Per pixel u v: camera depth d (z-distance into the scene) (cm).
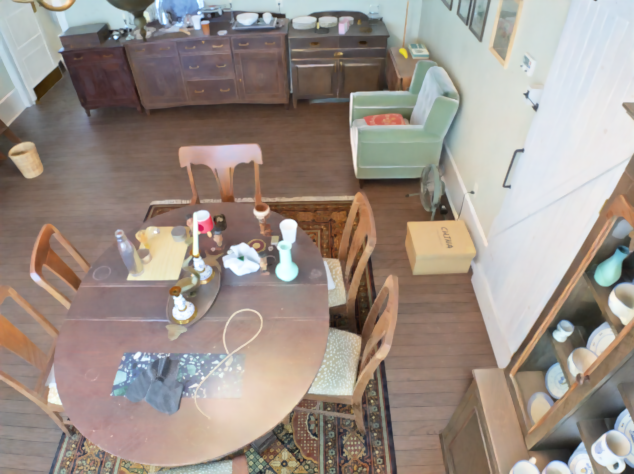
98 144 457.1
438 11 390.4
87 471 217.7
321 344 187.7
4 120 497.0
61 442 228.9
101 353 186.5
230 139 452.4
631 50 135.8
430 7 417.5
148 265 223.7
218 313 201.1
